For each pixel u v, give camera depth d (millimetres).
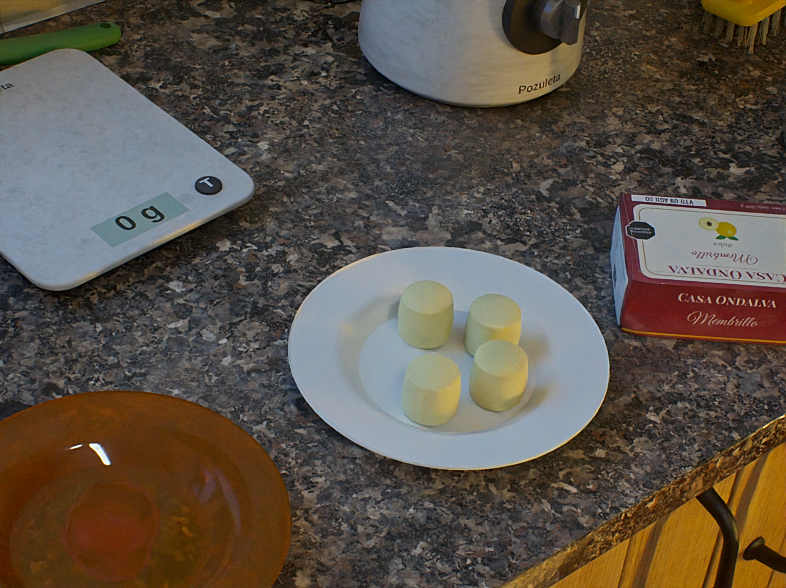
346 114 1184
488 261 1041
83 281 1006
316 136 1162
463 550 887
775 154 1185
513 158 1159
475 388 955
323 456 931
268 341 999
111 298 1018
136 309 1012
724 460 964
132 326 1001
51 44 1194
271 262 1055
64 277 1003
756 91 1246
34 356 975
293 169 1131
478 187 1130
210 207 1064
